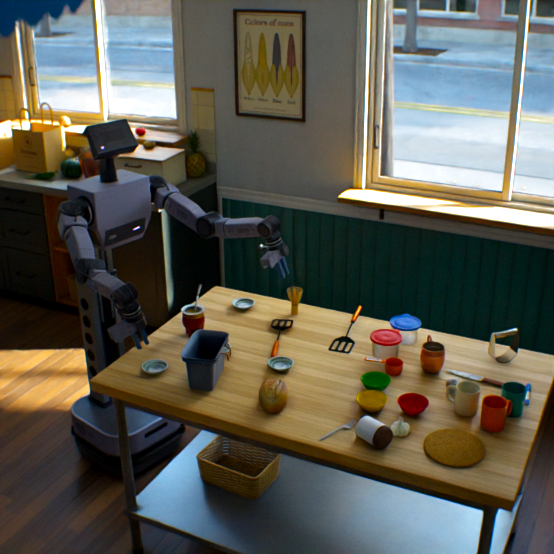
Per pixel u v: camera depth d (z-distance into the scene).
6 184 4.859
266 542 2.858
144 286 4.679
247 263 5.025
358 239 4.594
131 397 2.691
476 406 2.514
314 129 4.466
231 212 4.932
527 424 2.476
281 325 3.132
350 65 4.220
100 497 3.471
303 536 2.885
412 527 2.918
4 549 3.155
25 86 5.354
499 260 4.242
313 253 4.771
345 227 4.603
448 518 2.959
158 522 2.963
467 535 2.869
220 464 3.282
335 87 4.309
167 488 3.148
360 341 3.003
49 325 5.023
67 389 4.311
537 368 2.795
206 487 3.153
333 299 4.831
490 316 4.392
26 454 3.761
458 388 2.549
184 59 4.678
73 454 3.764
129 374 2.796
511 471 2.259
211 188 4.861
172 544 3.197
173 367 2.839
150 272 4.615
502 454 2.336
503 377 2.744
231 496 3.101
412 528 2.913
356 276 4.694
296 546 2.837
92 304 3.461
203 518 2.982
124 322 2.667
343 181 4.507
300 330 3.091
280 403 2.547
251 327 3.120
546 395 2.630
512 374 2.761
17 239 5.043
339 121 4.376
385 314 4.703
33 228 4.934
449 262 4.384
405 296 4.594
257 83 4.516
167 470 3.256
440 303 4.506
